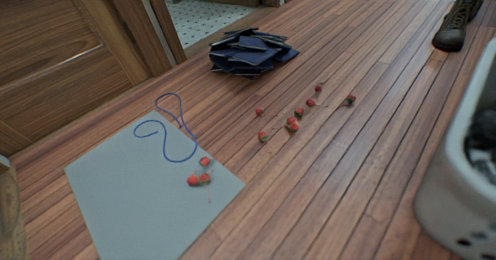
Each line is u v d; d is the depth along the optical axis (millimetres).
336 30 1184
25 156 828
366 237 464
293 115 764
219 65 1023
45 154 819
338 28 1197
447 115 661
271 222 516
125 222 572
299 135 694
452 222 366
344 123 705
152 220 565
